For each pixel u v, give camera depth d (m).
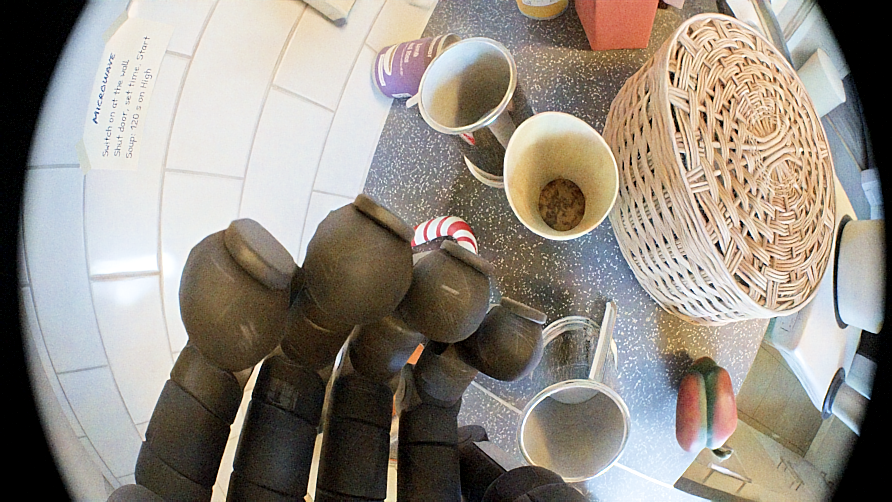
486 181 0.273
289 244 0.295
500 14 0.256
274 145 0.223
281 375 0.057
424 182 0.320
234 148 0.181
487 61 0.177
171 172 0.125
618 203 0.201
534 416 0.193
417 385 0.087
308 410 0.058
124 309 0.096
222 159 0.174
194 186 0.154
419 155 0.322
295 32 0.173
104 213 0.061
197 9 0.069
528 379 0.269
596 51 0.208
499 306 0.065
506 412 0.282
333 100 0.263
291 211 0.280
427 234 0.298
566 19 0.218
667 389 0.193
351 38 0.234
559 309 0.252
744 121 0.071
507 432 0.282
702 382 0.138
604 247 0.228
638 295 0.212
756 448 0.280
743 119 0.071
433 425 0.080
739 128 0.074
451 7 0.288
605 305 0.155
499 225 0.279
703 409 0.129
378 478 0.062
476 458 0.080
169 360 0.158
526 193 0.212
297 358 0.061
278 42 0.165
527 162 0.192
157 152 0.103
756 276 0.075
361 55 0.260
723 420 0.109
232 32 0.116
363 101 0.302
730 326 0.154
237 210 0.212
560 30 0.224
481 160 0.215
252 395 0.053
